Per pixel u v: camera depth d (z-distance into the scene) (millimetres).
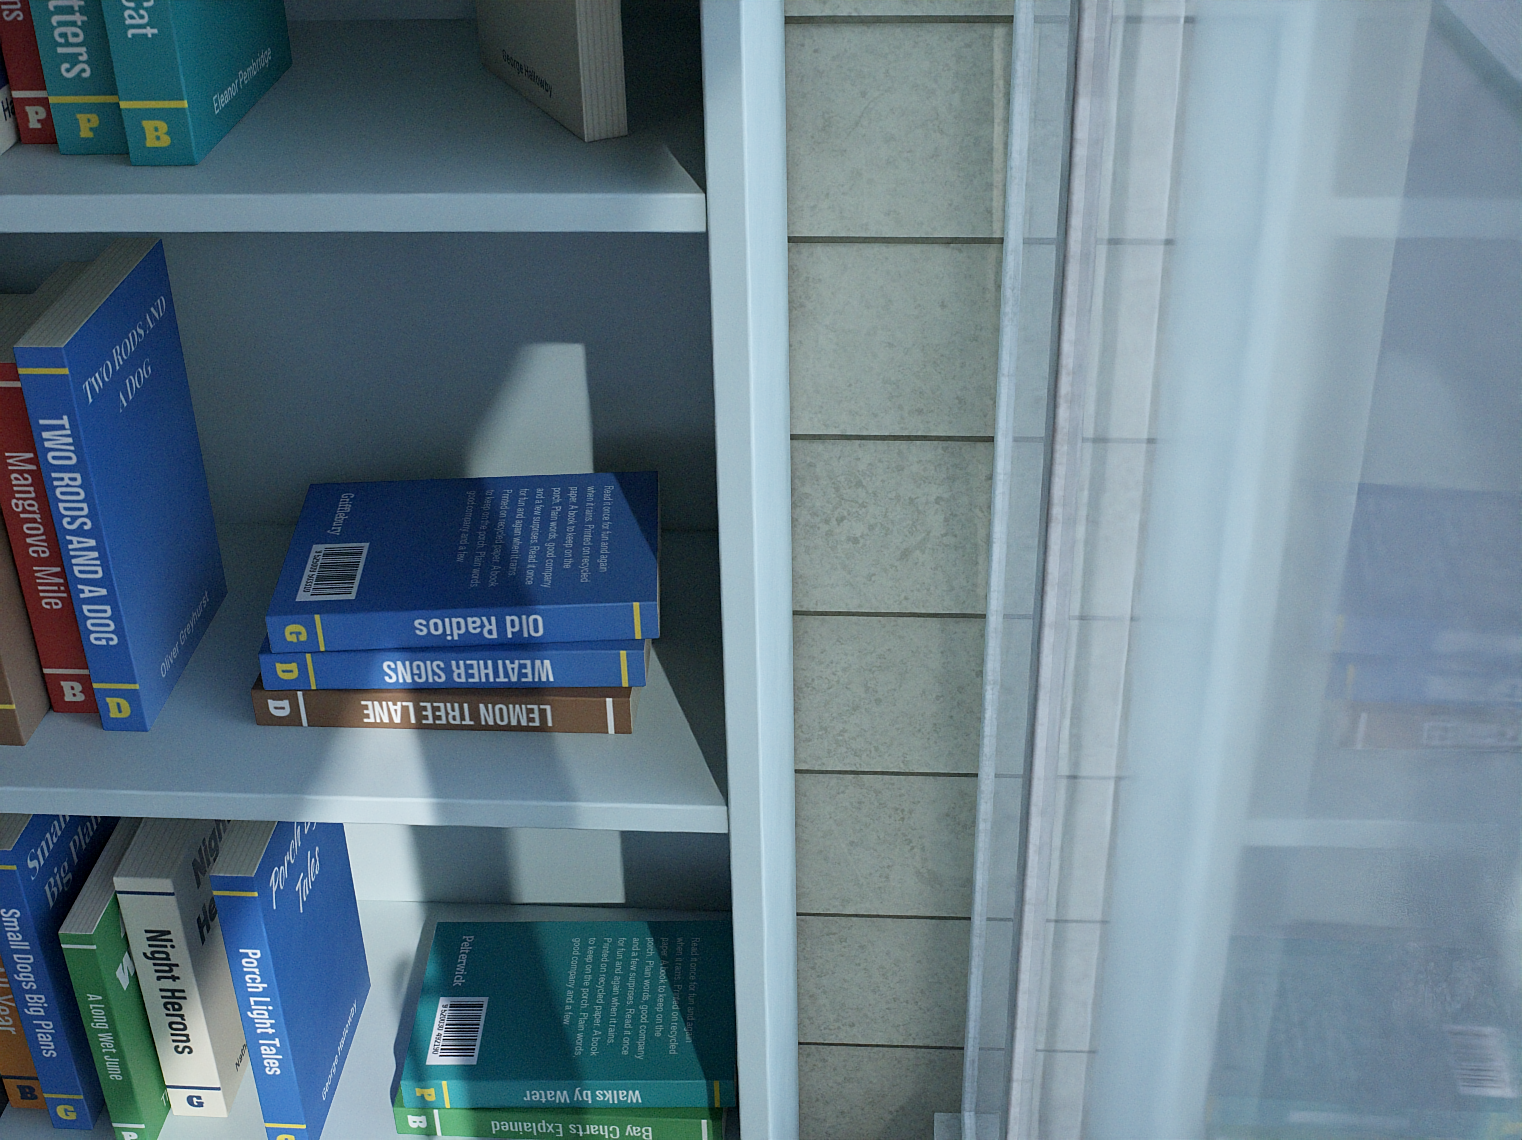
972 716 1310
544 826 998
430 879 1399
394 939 1374
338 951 1250
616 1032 1224
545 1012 1241
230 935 1103
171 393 1076
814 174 1120
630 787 1000
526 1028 1228
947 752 1325
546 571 1051
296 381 1196
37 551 1013
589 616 1024
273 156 872
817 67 1092
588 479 1141
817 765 1337
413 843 1382
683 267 1140
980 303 1158
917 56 1085
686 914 1391
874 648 1292
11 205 838
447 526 1096
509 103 932
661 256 1137
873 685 1305
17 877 1113
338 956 1250
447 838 1378
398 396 1197
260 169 857
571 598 1026
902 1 1063
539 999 1251
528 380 1185
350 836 1383
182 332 1183
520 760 1022
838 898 1399
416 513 1110
